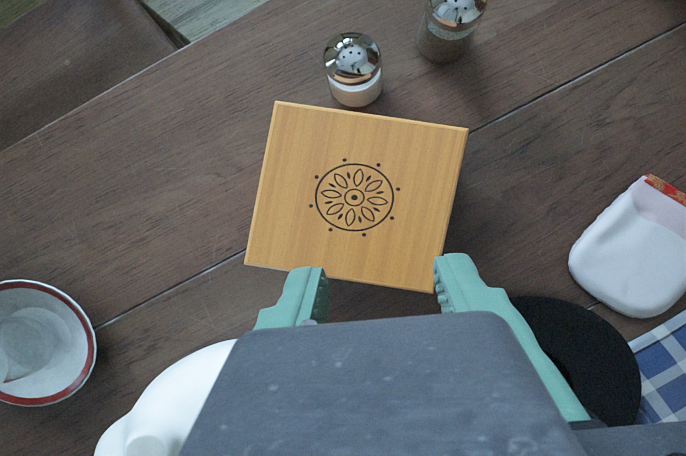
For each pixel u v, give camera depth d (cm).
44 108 70.1
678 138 37.8
